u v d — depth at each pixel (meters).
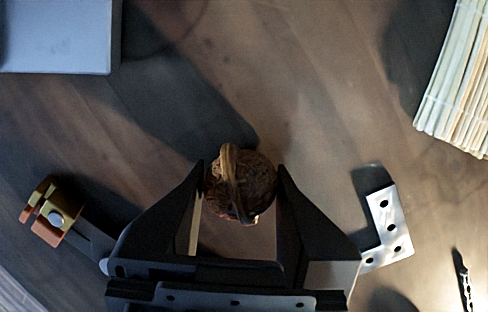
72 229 0.212
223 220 0.214
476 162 0.194
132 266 0.116
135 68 0.174
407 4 0.155
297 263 0.133
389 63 0.170
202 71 0.175
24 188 0.209
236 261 0.118
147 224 0.134
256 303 0.106
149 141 0.192
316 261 0.122
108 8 0.144
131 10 0.161
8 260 0.241
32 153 0.197
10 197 0.213
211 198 0.175
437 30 0.160
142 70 0.175
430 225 0.215
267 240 0.221
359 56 0.169
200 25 0.164
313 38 0.166
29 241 0.230
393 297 0.246
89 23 0.146
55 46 0.151
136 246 0.121
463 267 0.231
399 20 0.159
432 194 0.205
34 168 0.202
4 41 0.148
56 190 0.197
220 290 0.106
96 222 0.207
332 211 0.210
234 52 0.170
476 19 0.146
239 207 0.168
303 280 0.126
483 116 0.173
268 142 0.191
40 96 0.181
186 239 0.152
